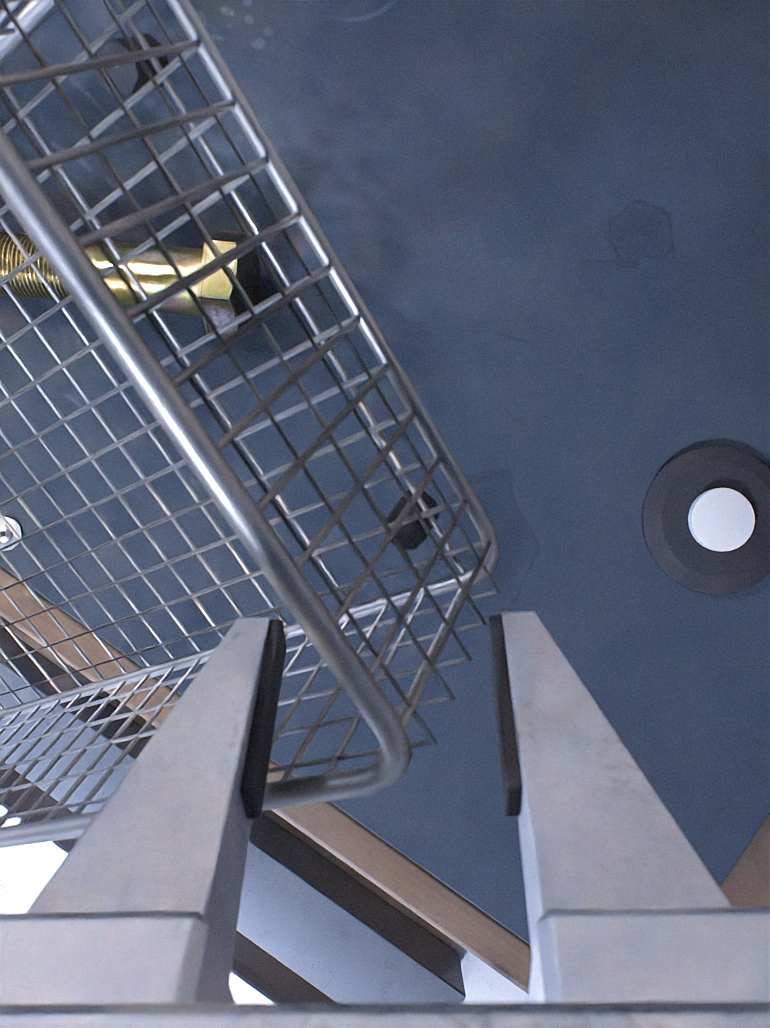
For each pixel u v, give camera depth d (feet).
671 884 0.317
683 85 1.213
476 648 1.178
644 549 1.183
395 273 1.203
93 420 1.195
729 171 1.207
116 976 0.291
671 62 1.215
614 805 0.347
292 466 0.359
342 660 0.344
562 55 1.216
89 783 3.062
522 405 1.193
